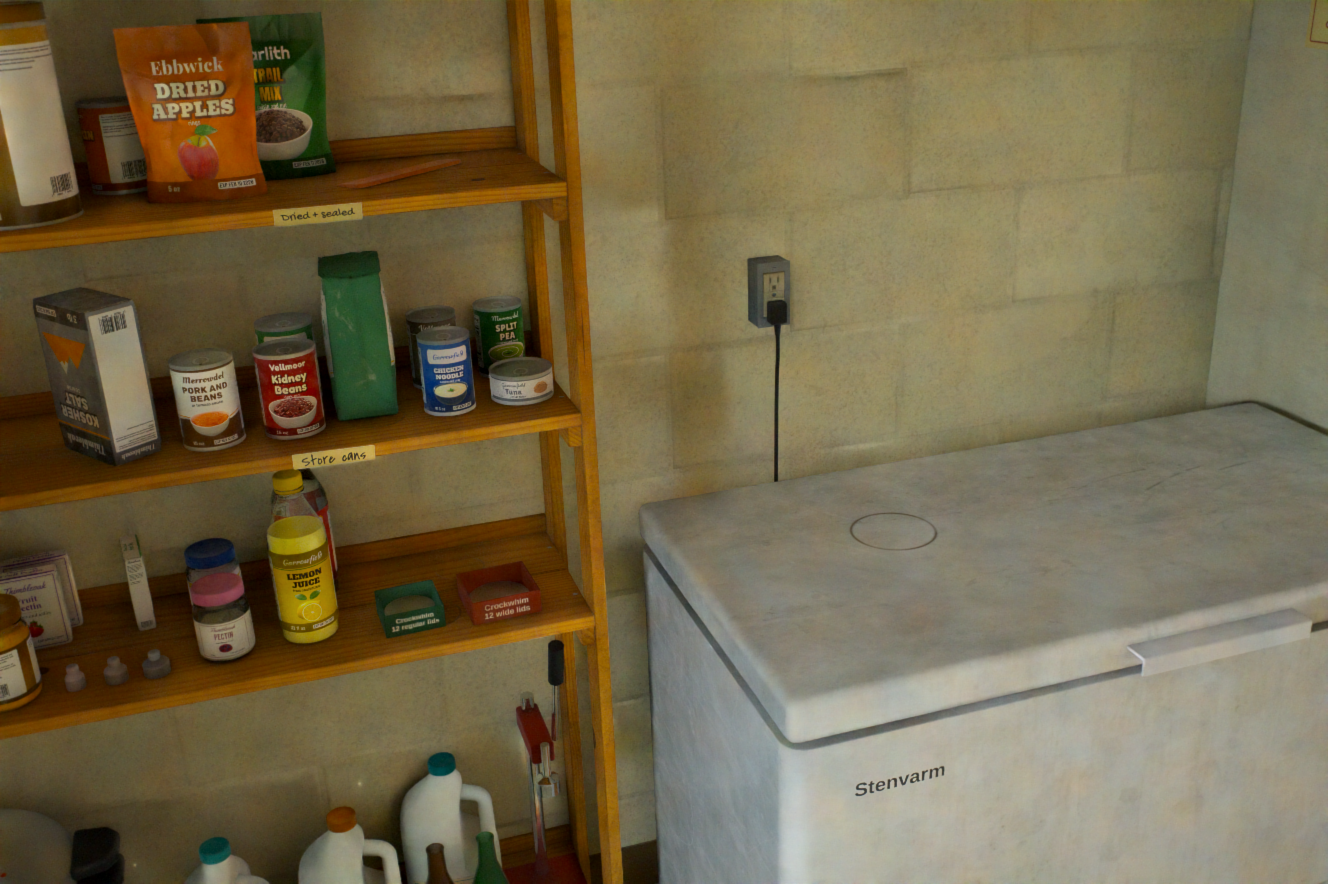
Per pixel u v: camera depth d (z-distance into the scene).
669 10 1.836
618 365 2.000
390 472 1.945
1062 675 1.505
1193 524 1.767
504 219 1.866
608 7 1.808
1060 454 2.010
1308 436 2.042
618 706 2.218
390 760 2.116
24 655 1.616
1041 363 2.246
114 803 1.995
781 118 1.943
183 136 1.504
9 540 1.805
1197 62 2.134
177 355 1.612
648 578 1.898
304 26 1.619
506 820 2.228
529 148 1.782
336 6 1.698
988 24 1.995
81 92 1.640
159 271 1.744
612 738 1.882
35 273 1.696
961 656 1.476
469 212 1.847
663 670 1.893
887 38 1.951
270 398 1.615
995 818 1.558
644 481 2.084
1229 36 2.136
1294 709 1.659
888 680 1.438
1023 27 2.016
